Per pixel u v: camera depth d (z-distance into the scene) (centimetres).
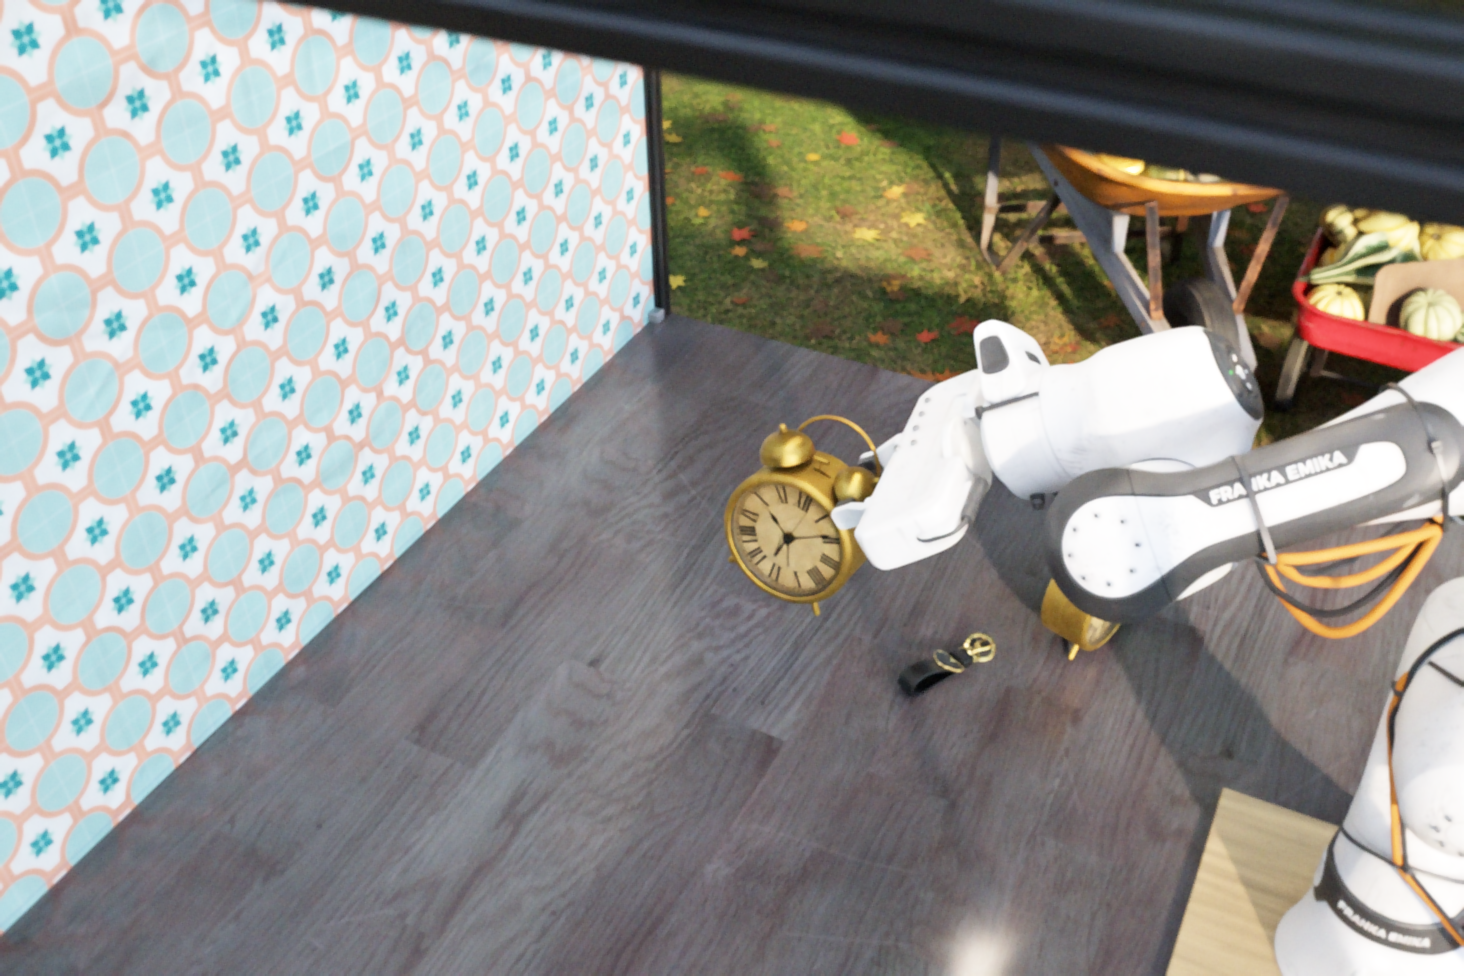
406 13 20.8
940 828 135.3
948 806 137.4
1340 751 142.4
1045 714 147.1
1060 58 17.0
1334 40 15.1
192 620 138.2
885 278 365.8
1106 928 126.0
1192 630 157.0
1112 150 16.9
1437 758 92.9
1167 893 128.9
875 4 17.3
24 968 122.7
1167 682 150.6
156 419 126.4
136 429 124.5
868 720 146.6
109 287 117.2
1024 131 17.3
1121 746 143.4
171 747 140.4
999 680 151.1
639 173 195.7
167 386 126.5
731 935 125.9
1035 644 155.5
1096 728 145.4
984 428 98.4
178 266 123.6
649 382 197.9
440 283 160.5
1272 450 81.1
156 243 120.5
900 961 123.5
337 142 138.0
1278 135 16.0
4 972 122.3
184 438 130.3
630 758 142.7
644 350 204.7
